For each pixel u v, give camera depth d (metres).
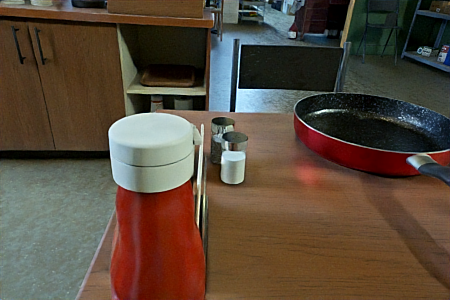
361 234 0.406
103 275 0.336
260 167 0.532
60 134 1.844
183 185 0.167
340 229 0.411
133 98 1.982
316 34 6.699
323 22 5.947
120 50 1.682
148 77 1.952
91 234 1.445
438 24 4.874
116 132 0.153
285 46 1.067
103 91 1.751
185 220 0.167
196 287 0.169
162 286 0.159
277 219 0.421
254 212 0.431
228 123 0.505
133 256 0.160
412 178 0.527
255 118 0.715
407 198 0.478
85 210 1.582
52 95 1.745
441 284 0.349
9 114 1.777
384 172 0.514
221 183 0.486
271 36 6.296
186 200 0.169
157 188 0.154
